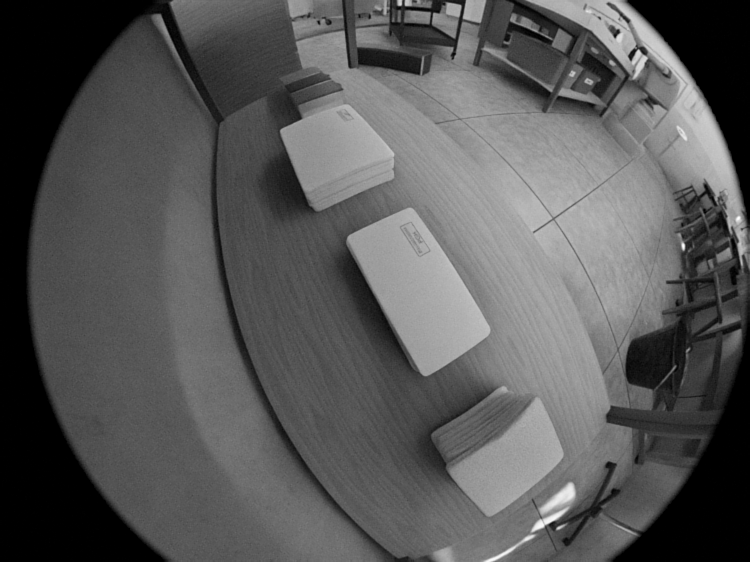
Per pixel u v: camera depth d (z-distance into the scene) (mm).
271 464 231
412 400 310
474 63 1066
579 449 253
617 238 630
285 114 528
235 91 590
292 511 177
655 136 946
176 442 108
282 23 396
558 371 317
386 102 537
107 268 101
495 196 429
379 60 921
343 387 315
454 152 467
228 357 306
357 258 326
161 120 220
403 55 833
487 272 375
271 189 428
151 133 192
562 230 620
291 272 370
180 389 164
